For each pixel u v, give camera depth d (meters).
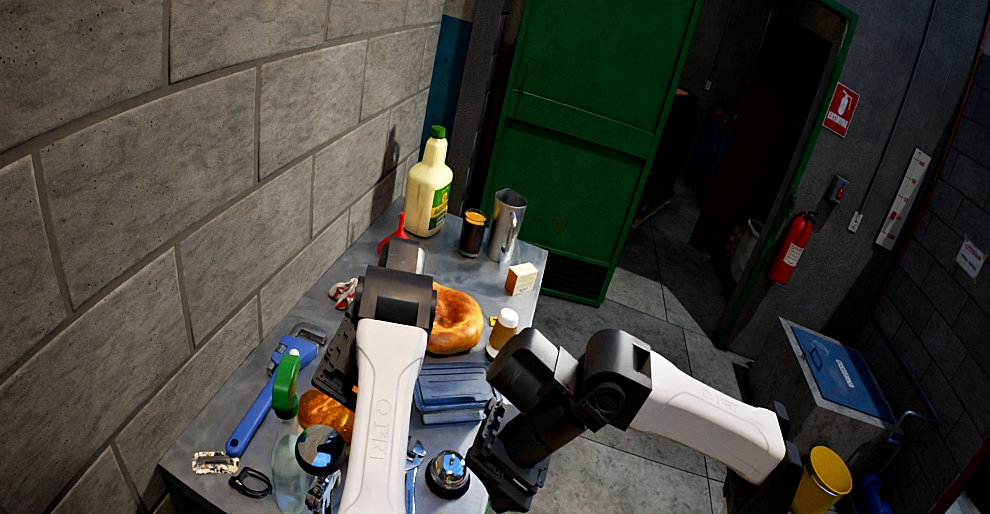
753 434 0.432
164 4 0.445
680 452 2.178
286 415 0.578
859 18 2.033
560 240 2.854
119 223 0.472
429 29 1.391
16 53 0.269
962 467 1.483
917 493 1.742
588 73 2.416
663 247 4.121
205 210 0.643
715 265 4.131
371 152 1.247
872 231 2.457
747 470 0.442
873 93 2.161
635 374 0.438
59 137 0.352
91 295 0.444
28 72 0.290
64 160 0.365
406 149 1.529
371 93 1.131
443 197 1.408
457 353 1.062
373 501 0.324
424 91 1.535
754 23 5.604
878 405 2.054
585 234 2.833
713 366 2.841
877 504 1.807
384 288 0.425
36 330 0.360
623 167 2.642
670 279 3.656
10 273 0.315
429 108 2.862
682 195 5.540
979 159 1.796
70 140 0.367
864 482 1.956
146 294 0.547
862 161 2.325
